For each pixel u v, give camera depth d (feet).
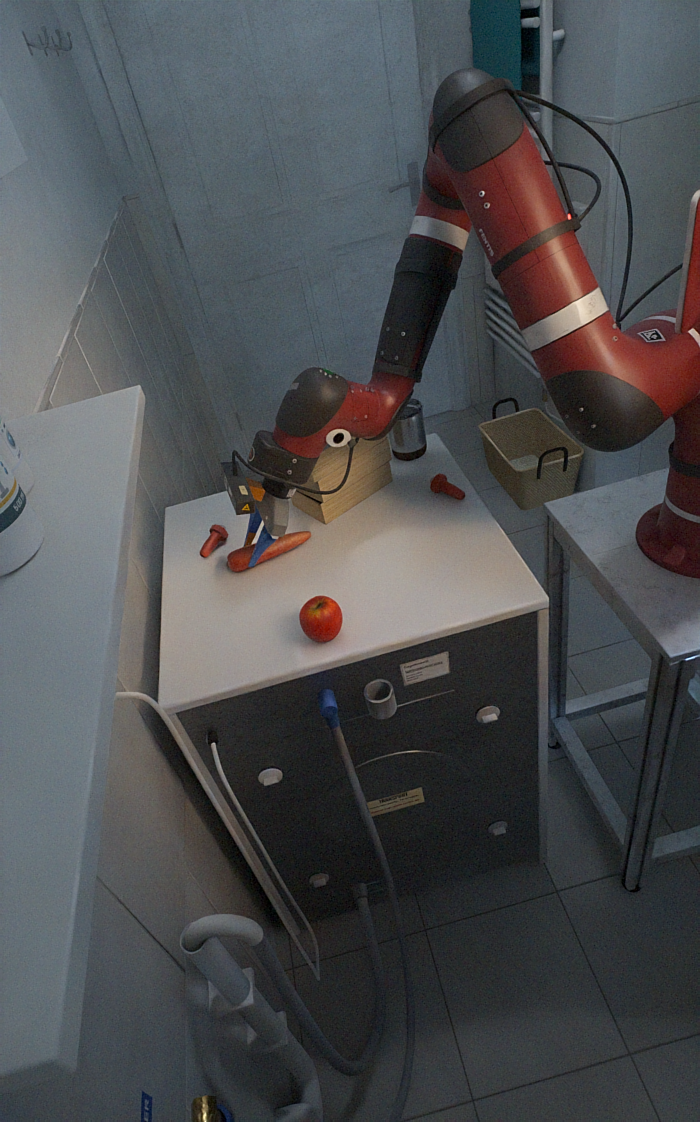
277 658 3.236
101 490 1.807
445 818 4.238
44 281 3.833
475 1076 4.062
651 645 3.240
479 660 3.373
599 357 2.689
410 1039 4.222
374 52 7.500
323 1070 4.242
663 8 5.122
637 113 5.516
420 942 4.696
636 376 2.714
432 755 3.789
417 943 4.695
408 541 3.722
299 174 8.091
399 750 3.717
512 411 9.837
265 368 9.491
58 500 1.814
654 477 4.100
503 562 3.429
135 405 2.216
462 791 4.086
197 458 7.858
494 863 4.753
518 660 3.429
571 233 2.644
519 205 2.590
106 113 7.390
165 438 6.150
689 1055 3.929
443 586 3.384
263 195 8.165
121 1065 2.195
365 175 8.234
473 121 2.561
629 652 6.229
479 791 4.130
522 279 2.679
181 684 3.236
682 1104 3.773
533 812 4.411
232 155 7.854
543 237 2.595
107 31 6.951
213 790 3.618
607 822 4.664
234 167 7.931
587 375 2.718
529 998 4.310
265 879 4.293
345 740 3.573
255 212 8.275
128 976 2.421
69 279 4.399
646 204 5.979
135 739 3.172
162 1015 2.617
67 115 5.903
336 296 9.057
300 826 4.002
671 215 6.080
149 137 7.594
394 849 4.374
